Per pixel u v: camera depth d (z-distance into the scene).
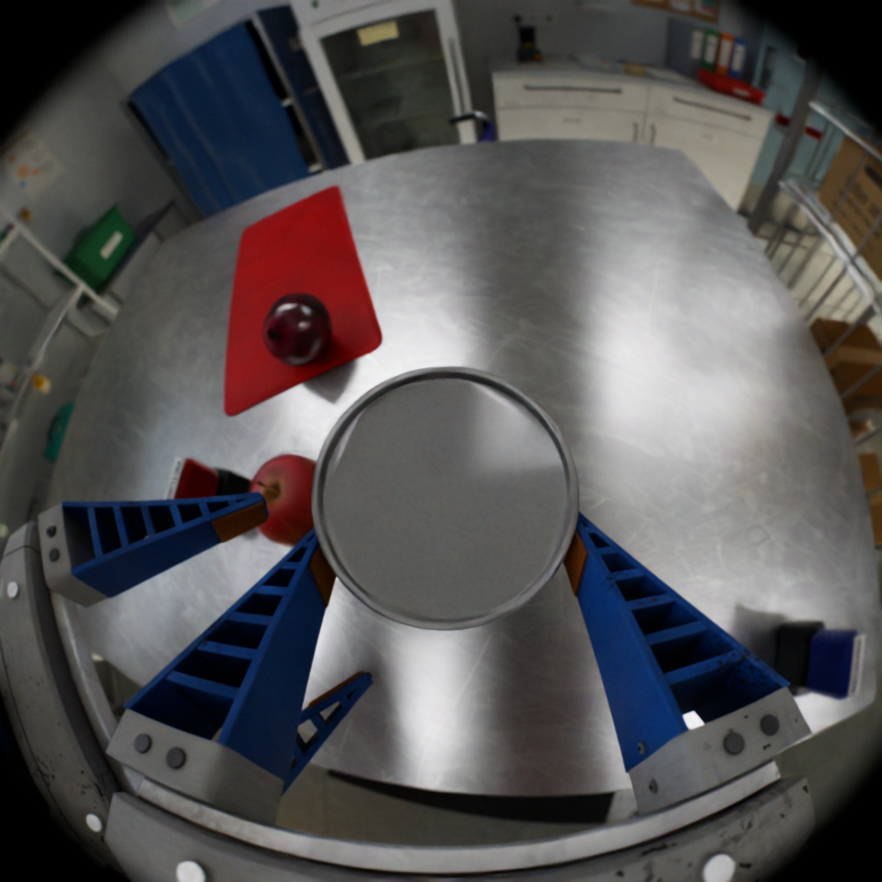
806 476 0.223
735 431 0.254
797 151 0.951
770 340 0.277
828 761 0.506
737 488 0.237
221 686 0.054
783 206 1.349
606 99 0.959
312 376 0.353
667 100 0.874
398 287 0.382
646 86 0.844
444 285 0.370
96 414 0.444
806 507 0.214
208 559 0.301
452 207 0.431
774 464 0.235
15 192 0.570
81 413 0.463
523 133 1.199
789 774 0.564
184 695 0.056
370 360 0.348
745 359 0.275
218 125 1.037
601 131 1.117
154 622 0.285
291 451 0.326
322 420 0.332
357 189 0.506
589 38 0.948
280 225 0.506
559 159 0.453
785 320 0.281
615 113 1.013
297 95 1.007
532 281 0.352
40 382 0.801
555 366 0.309
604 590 0.080
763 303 0.294
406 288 0.379
